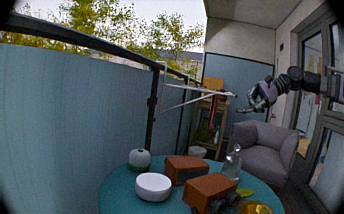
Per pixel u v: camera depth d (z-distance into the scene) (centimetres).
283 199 143.7
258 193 47.3
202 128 248.5
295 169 188.4
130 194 41.9
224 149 301.9
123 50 52.7
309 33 174.1
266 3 210.8
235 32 329.1
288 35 230.9
